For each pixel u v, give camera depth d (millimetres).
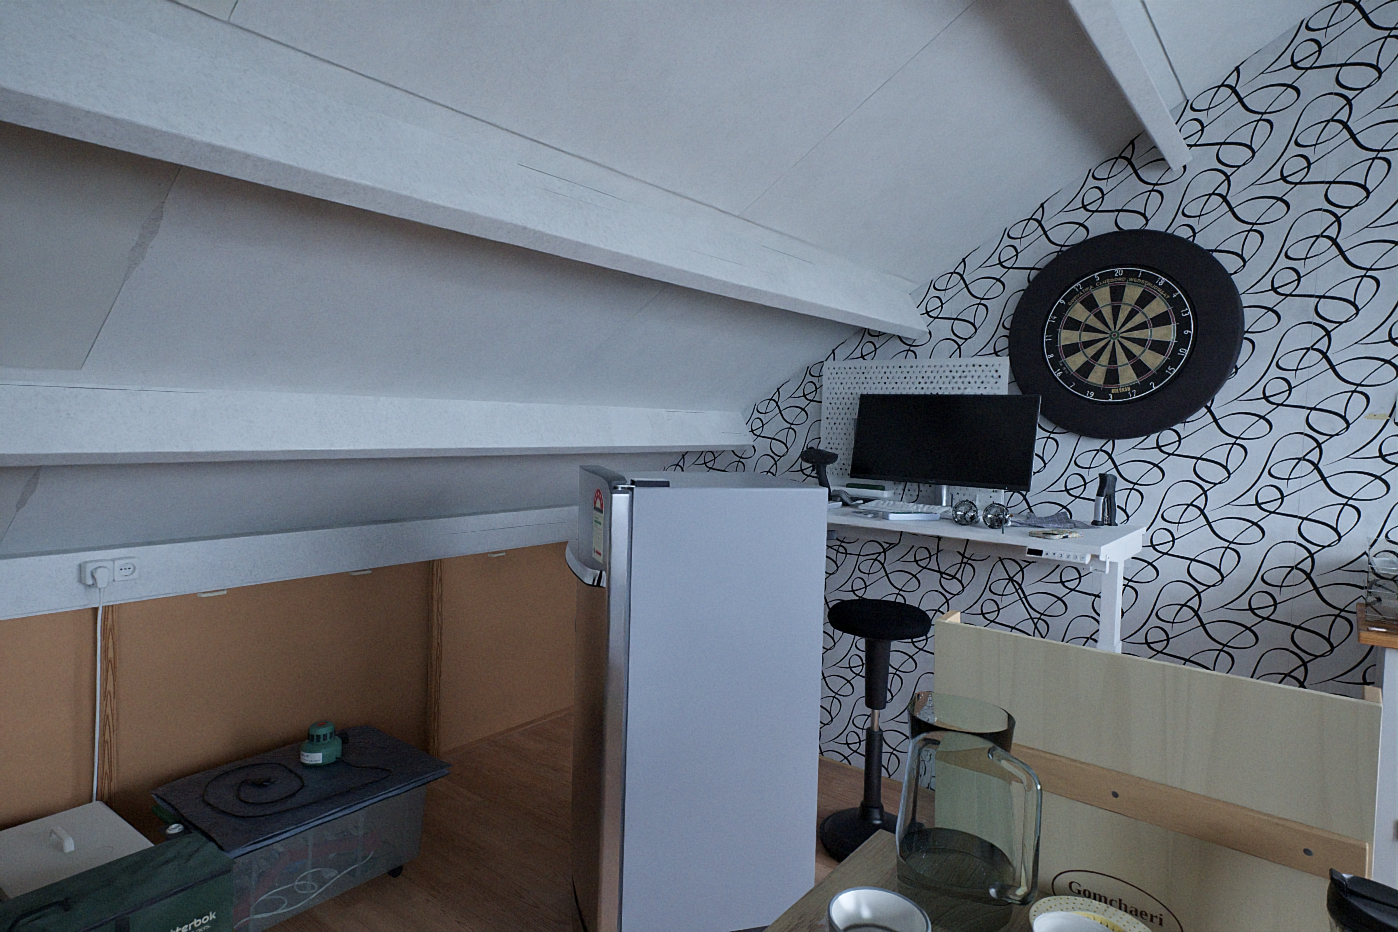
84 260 1419
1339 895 613
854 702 3279
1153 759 794
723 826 1962
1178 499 2551
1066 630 2765
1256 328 2418
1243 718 744
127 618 2453
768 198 2075
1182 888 791
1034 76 2051
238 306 1672
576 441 2726
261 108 1193
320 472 2508
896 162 2162
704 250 2019
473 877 2448
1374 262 2255
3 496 1978
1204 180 2491
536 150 1600
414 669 3223
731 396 3344
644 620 1874
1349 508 2298
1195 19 2113
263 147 1160
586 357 2494
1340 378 2303
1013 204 2703
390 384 2187
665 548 1878
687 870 1942
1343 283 2295
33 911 1438
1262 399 2413
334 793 2242
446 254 1774
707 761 1940
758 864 1994
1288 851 725
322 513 2803
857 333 3229
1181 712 774
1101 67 2140
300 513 2731
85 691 2362
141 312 1584
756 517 1938
